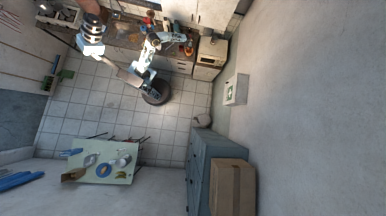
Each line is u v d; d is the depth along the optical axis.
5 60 1.733
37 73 2.121
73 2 1.852
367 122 0.409
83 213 1.262
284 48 0.836
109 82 2.616
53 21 1.792
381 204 0.357
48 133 2.330
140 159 2.521
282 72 0.820
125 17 1.963
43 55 2.166
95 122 2.478
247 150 1.056
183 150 2.677
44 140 2.306
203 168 0.983
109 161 1.785
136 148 1.863
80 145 1.754
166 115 2.715
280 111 0.784
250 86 1.209
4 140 2.213
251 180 0.828
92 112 2.493
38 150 2.272
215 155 1.007
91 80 2.566
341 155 0.460
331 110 0.514
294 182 0.622
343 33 0.515
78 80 2.527
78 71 2.548
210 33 2.113
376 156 0.379
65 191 1.529
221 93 2.177
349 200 0.422
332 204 0.464
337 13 0.549
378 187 0.367
